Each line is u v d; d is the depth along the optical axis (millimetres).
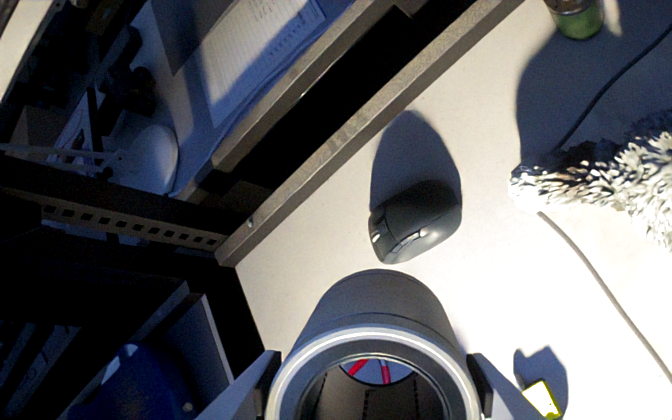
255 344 954
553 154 464
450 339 142
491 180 535
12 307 757
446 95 588
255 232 704
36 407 1230
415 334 126
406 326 128
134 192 632
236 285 869
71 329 1027
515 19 546
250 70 826
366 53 792
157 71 1036
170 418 682
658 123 353
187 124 915
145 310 1002
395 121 627
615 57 467
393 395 194
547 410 436
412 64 587
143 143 952
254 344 953
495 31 561
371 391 204
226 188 841
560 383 450
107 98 1038
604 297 441
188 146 898
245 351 928
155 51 1064
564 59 503
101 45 3283
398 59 833
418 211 540
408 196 553
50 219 541
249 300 728
